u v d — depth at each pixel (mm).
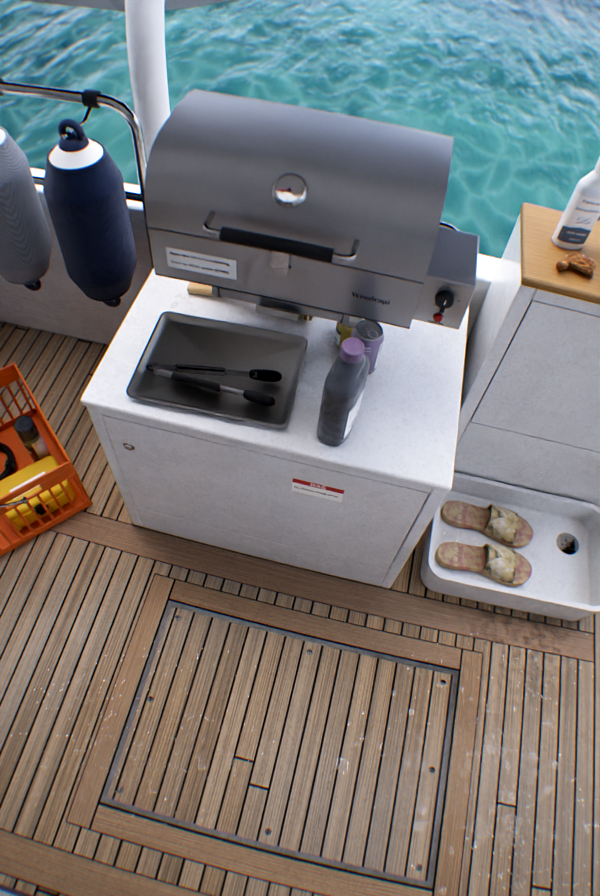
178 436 1217
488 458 1643
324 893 1222
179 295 1347
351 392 1016
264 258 1007
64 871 1201
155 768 1341
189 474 1345
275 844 1271
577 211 1101
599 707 1491
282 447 1145
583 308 1154
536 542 1702
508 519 1663
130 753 1354
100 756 1344
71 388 1933
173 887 1205
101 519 1687
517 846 1297
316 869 1248
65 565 1602
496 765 1399
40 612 1523
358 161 930
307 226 941
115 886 1196
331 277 1009
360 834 1296
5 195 1306
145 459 1335
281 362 1257
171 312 1295
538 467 1624
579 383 1326
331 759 1385
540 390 1375
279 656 1517
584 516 1729
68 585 1571
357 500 1265
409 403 1226
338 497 1272
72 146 1199
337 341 1279
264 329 1286
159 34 1279
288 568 1654
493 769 1393
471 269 1015
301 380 1237
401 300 1016
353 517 1334
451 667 1532
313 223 937
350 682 1493
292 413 1190
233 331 1293
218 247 1009
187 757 1362
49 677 1433
